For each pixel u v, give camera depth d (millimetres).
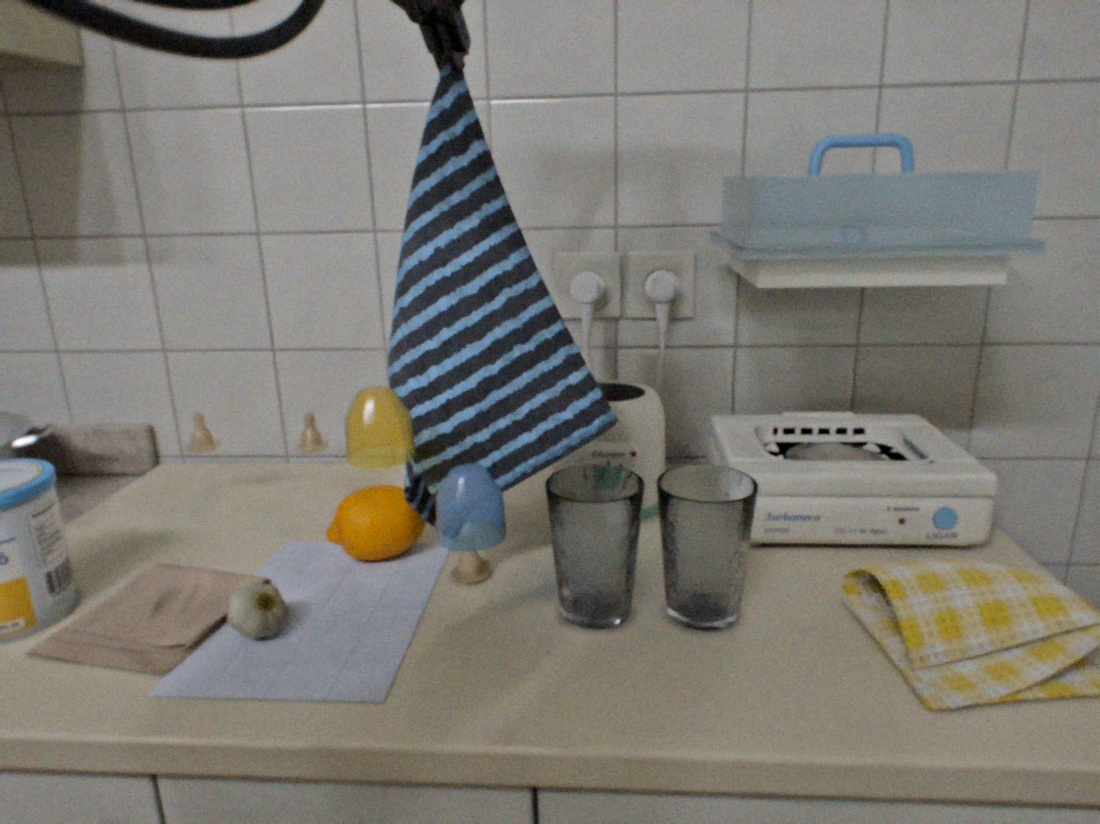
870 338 958
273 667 597
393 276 977
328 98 922
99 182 969
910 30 859
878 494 737
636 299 956
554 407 660
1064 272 921
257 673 591
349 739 519
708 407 998
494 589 705
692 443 1013
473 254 633
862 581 672
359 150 936
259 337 1012
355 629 646
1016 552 750
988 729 515
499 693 562
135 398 1049
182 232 980
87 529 850
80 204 978
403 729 528
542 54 892
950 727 517
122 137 951
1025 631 574
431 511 767
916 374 967
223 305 1003
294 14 261
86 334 1028
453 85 613
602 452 800
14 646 635
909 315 947
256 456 1063
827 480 736
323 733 526
